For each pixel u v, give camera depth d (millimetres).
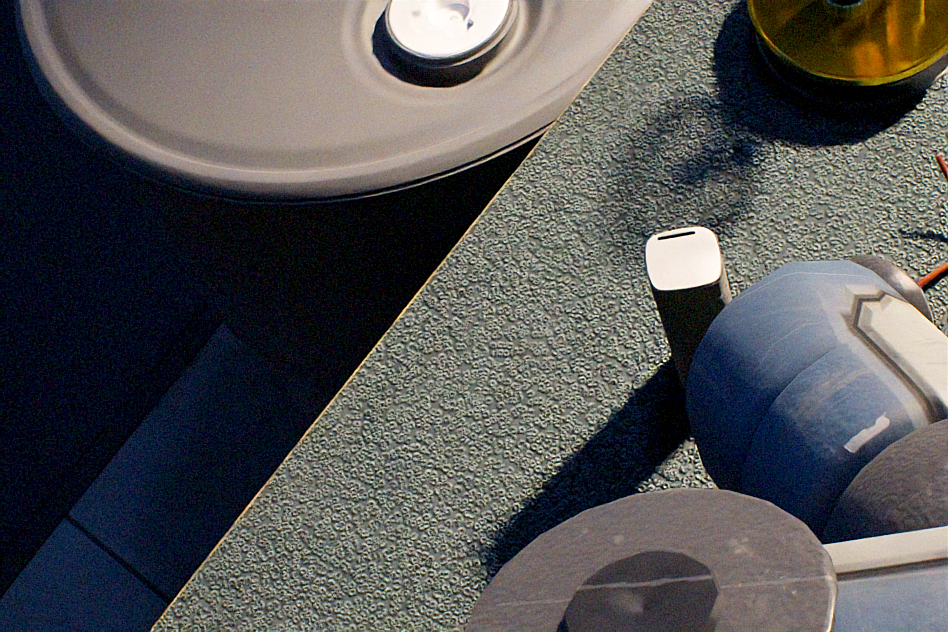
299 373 1077
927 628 59
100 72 895
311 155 831
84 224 1789
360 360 1006
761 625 61
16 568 1612
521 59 825
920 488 81
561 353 662
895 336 94
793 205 665
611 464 634
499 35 831
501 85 818
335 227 873
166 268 1731
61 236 1790
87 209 1798
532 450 645
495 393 661
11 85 1920
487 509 639
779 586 63
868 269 105
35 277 1774
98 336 1714
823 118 680
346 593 638
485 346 672
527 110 804
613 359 654
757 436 94
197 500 1597
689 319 577
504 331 673
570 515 629
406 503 649
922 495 81
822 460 88
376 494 654
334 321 963
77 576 1593
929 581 61
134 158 860
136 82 884
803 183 668
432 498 647
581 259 679
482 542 633
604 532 69
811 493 88
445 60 830
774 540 65
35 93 1903
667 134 696
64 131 1862
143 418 1655
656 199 683
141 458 1636
